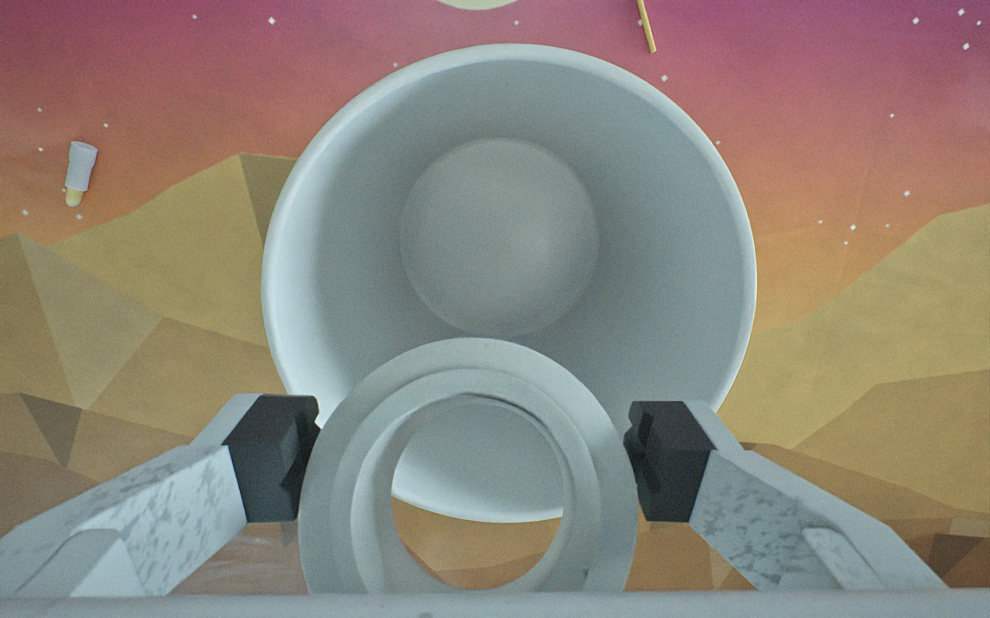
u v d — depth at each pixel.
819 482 0.577
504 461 0.285
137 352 0.505
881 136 0.458
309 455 0.087
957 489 0.585
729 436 0.080
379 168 0.289
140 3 0.410
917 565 0.057
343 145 0.203
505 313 0.497
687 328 0.265
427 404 0.082
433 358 0.087
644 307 0.332
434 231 0.470
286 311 0.218
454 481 0.260
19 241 0.467
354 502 0.075
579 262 0.483
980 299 0.511
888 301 0.509
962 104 0.451
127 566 0.056
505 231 0.471
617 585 0.076
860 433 0.558
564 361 0.399
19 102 0.431
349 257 0.308
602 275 0.448
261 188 0.458
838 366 0.531
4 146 0.441
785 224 0.481
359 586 0.071
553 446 0.093
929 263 0.498
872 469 0.573
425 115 0.251
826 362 0.529
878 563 0.057
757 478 0.070
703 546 0.602
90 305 0.489
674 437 0.080
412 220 0.466
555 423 0.079
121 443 0.537
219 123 0.440
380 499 0.089
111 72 0.425
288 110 0.438
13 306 0.487
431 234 0.470
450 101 0.241
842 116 0.452
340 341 0.278
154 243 0.471
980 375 0.539
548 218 0.469
